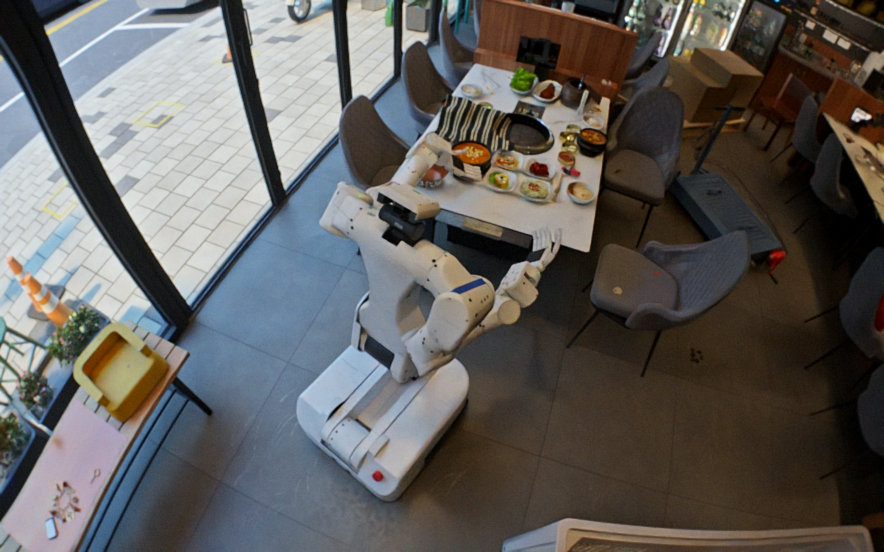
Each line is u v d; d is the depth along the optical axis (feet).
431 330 3.357
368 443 4.946
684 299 6.147
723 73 10.788
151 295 5.976
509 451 6.203
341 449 4.948
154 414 5.995
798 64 12.101
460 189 6.067
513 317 4.214
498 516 5.617
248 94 6.713
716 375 7.186
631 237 9.168
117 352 4.774
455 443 6.227
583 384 6.952
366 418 5.532
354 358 5.604
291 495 5.556
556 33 7.801
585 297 8.060
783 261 9.211
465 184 6.142
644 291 6.311
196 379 6.448
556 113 7.608
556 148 6.898
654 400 6.836
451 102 7.146
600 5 14.228
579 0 14.323
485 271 8.263
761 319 8.053
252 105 6.925
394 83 12.497
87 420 4.421
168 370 5.010
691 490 5.901
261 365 6.722
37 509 3.561
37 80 2.989
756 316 8.092
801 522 5.444
